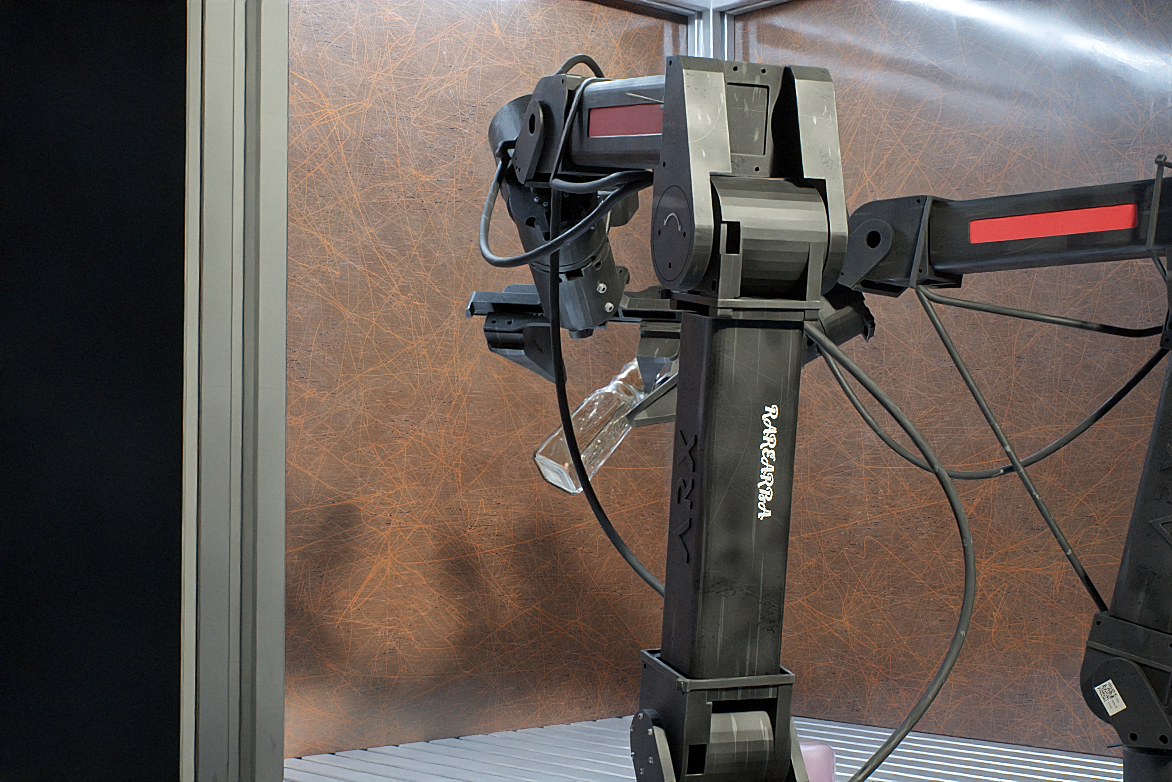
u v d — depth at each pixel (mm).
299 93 1752
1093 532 1744
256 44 703
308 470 1743
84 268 737
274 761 695
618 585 2014
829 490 1990
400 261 1826
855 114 1979
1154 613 1198
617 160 1024
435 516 1845
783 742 926
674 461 935
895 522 1921
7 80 797
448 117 1875
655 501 2058
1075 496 1760
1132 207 1218
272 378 700
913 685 1897
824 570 1992
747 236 884
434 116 1863
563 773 1626
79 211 742
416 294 1839
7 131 796
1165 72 1702
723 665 915
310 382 1748
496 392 1905
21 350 778
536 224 1159
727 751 915
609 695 1999
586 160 1071
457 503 1865
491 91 1916
